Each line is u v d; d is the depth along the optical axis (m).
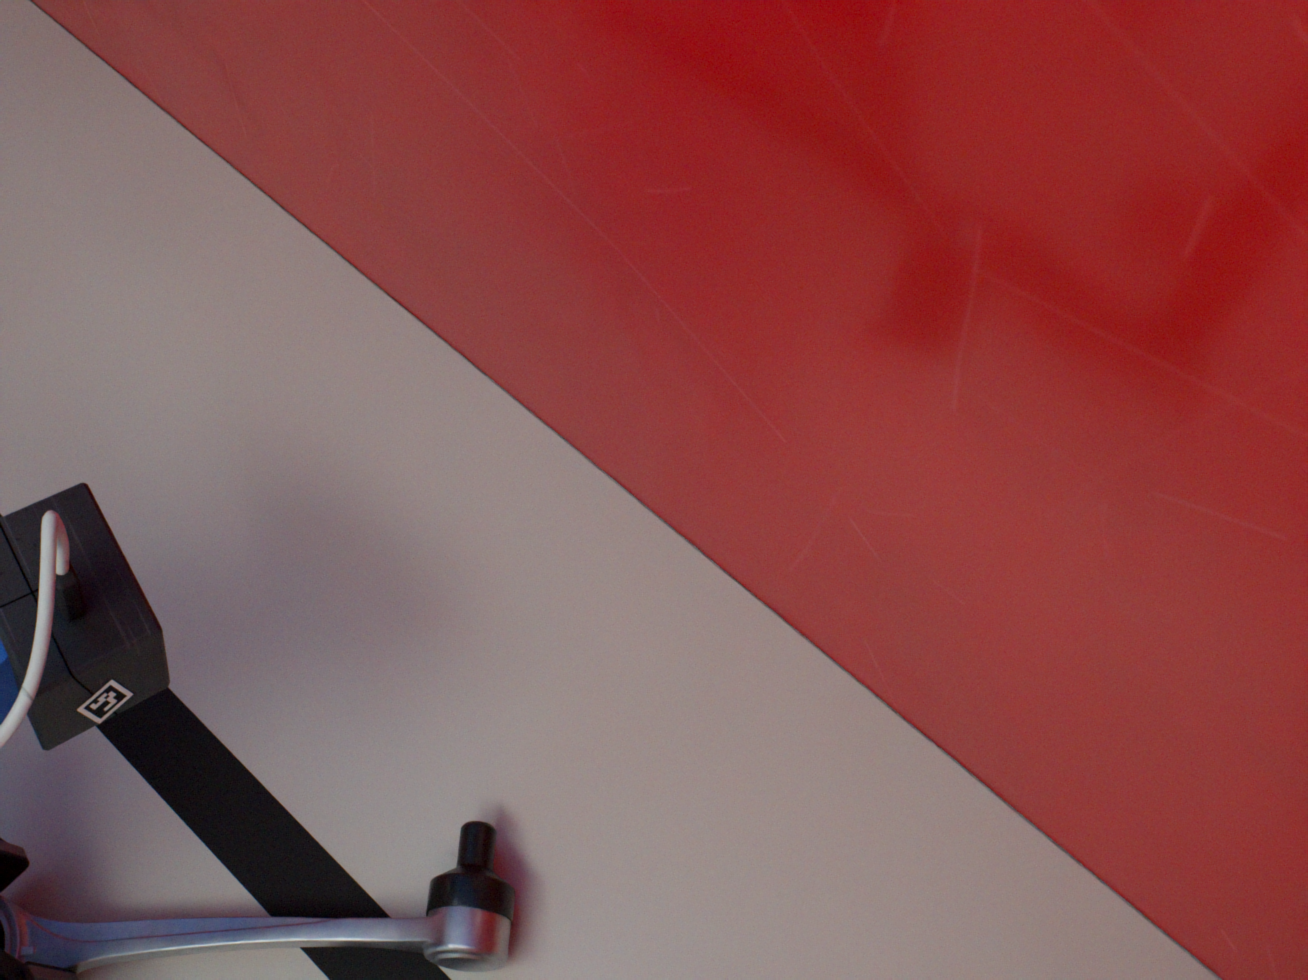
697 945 0.561
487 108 0.506
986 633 0.495
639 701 0.611
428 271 0.660
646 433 0.598
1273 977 0.510
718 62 0.388
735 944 0.560
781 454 0.519
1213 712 0.423
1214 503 0.359
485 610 0.636
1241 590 0.374
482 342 0.670
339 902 0.578
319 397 0.697
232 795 0.603
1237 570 0.370
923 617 0.523
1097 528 0.404
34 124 0.797
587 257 0.527
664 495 0.631
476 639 0.630
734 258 0.451
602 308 0.548
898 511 0.483
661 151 0.440
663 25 0.395
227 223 0.753
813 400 0.475
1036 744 0.525
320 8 0.553
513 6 0.447
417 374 0.699
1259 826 0.447
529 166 0.513
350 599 0.643
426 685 0.621
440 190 0.586
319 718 0.617
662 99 0.420
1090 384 0.363
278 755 0.610
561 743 0.604
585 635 0.627
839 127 0.368
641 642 0.624
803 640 0.619
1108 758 0.491
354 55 0.559
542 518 0.657
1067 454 0.391
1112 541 0.402
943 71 0.327
